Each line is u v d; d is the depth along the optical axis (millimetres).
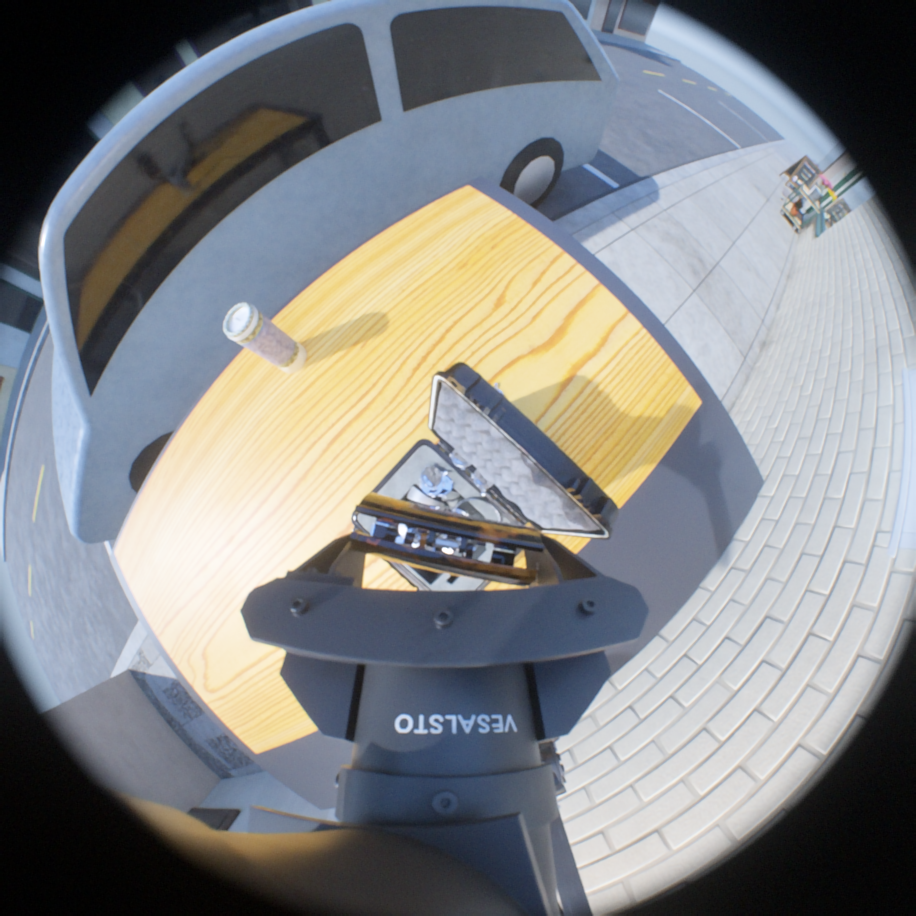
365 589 68
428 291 498
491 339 487
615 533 455
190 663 435
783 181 1622
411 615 62
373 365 487
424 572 416
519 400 477
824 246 849
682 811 163
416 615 62
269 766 404
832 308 657
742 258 1388
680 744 322
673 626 665
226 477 475
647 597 442
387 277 503
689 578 441
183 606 451
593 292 494
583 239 1386
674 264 1372
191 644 441
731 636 459
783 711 183
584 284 496
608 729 509
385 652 53
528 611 63
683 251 1384
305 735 421
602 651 76
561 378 479
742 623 457
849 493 331
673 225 1407
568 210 1424
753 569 547
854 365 438
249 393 489
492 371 482
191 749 1083
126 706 857
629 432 469
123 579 457
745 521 706
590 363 481
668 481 460
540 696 66
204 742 1104
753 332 1326
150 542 465
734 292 1354
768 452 791
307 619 58
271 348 390
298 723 424
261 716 424
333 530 464
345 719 57
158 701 1135
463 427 324
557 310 491
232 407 487
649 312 490
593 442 469
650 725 430
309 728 423
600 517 211
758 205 1485
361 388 484
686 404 471
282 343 408
